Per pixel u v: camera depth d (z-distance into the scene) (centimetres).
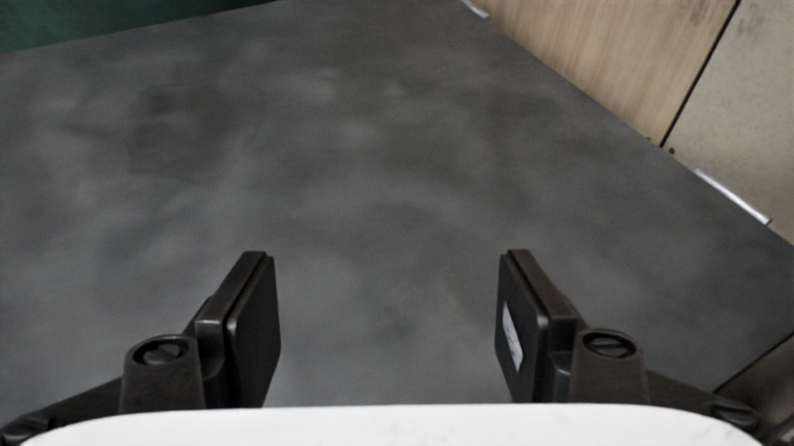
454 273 31.2
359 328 28.3
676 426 6.6
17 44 58.4
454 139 39.8
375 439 6.1
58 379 25.5
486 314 29.4
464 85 44.8
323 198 34.8
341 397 25.7
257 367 11.9
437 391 26.2
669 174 38.4
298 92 42.8
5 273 29.5
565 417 6.7
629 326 29.4
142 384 8.5
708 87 44.7
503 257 13.5
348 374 26.5
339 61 46.3
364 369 26.7
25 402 24.7
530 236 33.5
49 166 35.4
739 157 44.5
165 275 30.0
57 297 28.6
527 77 46.2
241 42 47.5
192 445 6.1
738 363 28.2
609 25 51.0
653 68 48.5
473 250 32.5
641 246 33.5
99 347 26.8
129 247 31.2
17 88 41.1
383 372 26.7
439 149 38.9
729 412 8.5
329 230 32.9
